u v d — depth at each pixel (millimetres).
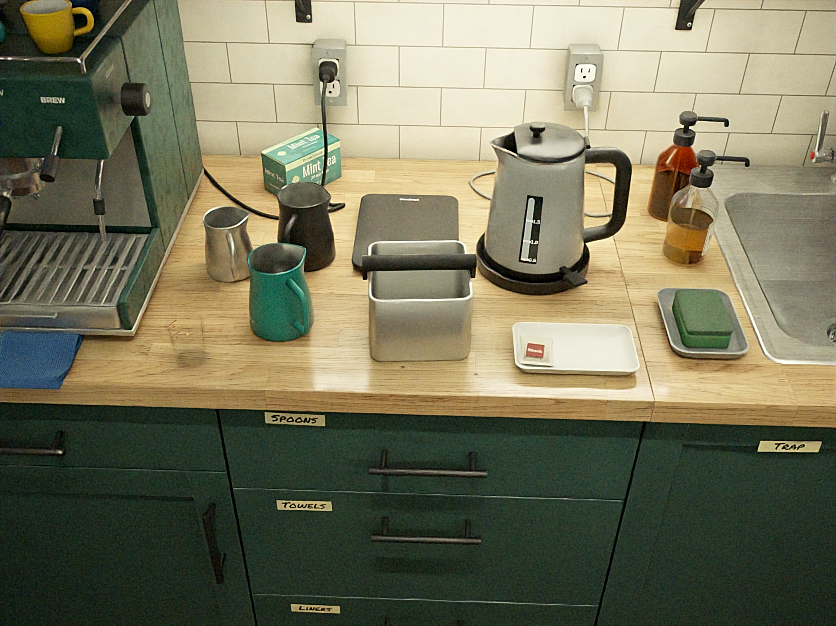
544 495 1345
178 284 1379
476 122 1643
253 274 1222
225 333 1288
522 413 1209
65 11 1096
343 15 1526
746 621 1548
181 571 1514
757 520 1377
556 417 1212
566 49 1549
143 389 1206
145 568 1512
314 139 1585
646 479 1314
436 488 1344
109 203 1336
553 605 1525
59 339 1244
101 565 1511
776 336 1288
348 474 1330
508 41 1544
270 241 1472
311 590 1522
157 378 1213
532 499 1352
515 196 1297
